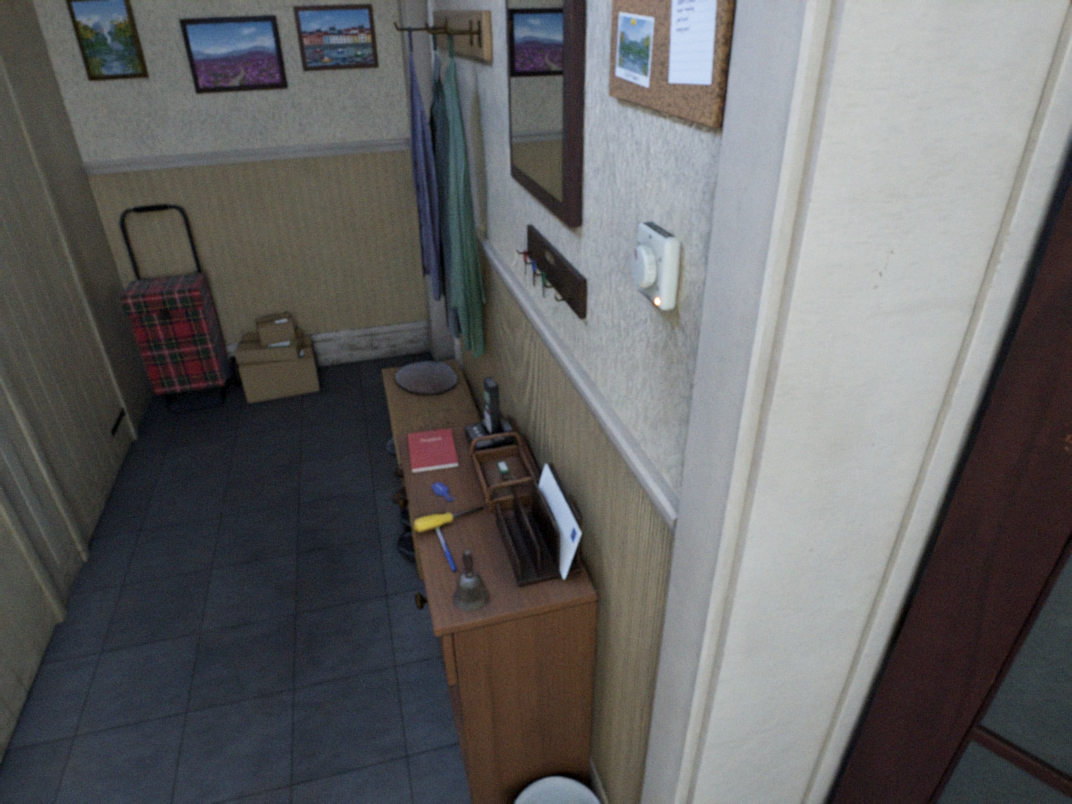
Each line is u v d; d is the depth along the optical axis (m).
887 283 0.604
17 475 2.071
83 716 1.896
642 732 1.178
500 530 1.353
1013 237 0.602
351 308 3.673
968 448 0.753
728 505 0.722
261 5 2.892
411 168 3.399
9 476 2.035
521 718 1.349
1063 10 0.517
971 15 0.499
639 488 1.016
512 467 1.553
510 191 1.526
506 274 1.619
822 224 0.555
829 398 0.655
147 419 3.299
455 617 1.182
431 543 1.346
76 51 2.790
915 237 0.587
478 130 1.768
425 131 1.910
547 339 1.320
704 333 0.698
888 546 0.803
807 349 0.617
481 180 1.829
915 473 0.749
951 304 0.638
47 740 1.830
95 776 1.742
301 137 3.193
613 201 0.945
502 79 1.444
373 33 3.044
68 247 2.683
